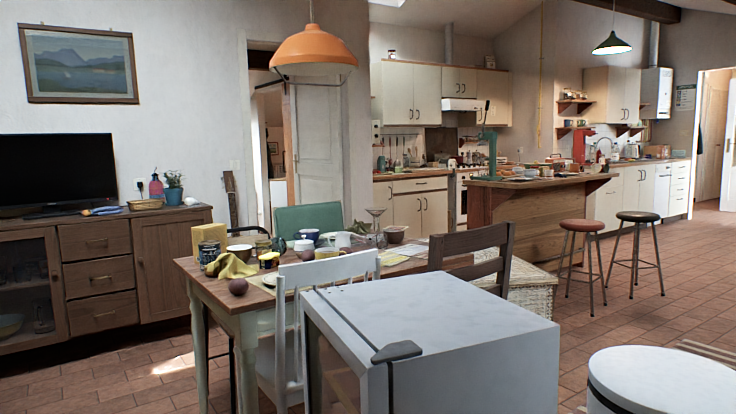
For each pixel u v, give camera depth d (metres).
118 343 3.018
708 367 1.118
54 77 2.894
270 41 3.655
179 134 3.351
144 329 3.238
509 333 0.964
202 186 3.479
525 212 3.891
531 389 0.990
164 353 2.854
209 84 3.433
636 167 5.831
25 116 2.842
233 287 1.554
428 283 1.312
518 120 6.144
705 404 0.970
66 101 2.932
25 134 2.685
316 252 1.825
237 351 1.825
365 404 0.855
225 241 2.067
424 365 0.878
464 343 0.923
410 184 5.027
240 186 3.642
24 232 2.513
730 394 1.002
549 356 0.998
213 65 3.436
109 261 2.758
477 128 6.340
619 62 6.437
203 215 3.040
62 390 2.453
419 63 5.249
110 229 2.744
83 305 2.705
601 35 6.127
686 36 6.581
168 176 3.107
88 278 2.706
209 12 3.383
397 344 0.903
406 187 5.000
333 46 1.839
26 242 2.885
